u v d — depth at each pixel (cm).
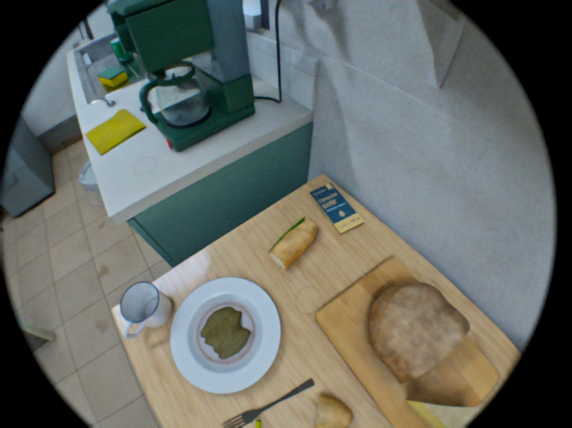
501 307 49.2
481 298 53.5
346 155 68.5
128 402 101.8
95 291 132.8
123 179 56.4
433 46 35.1
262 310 52.8
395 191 60.5
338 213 66.6
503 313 49.3
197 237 75.2
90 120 72.3
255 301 53.9
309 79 61.7
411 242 65.2
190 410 43.7
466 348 45.5
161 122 62.3
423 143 47.0
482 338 48.1
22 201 158.4
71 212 165.9
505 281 45.6
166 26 39.3
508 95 29.6
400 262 57.1
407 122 47.5
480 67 30.9
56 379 104.3
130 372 109.5
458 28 29.3
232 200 73.5
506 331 50.4
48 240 153.1
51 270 140.4
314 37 53.9
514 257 41.6
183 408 43.9
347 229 63.8
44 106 173.3
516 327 47.1
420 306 43.5
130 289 50.1
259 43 69.4
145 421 97.5
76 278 137.3
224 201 71.5
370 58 45.9
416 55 38.3
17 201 155.1
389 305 45.6
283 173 80.6
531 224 35.8
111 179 56.6
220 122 61.9
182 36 42.3
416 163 51.0
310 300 55.2
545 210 32.4
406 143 50.4
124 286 134.3
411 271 57.9
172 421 42.5
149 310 54.5
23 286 133.8
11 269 140.5
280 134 66.9
